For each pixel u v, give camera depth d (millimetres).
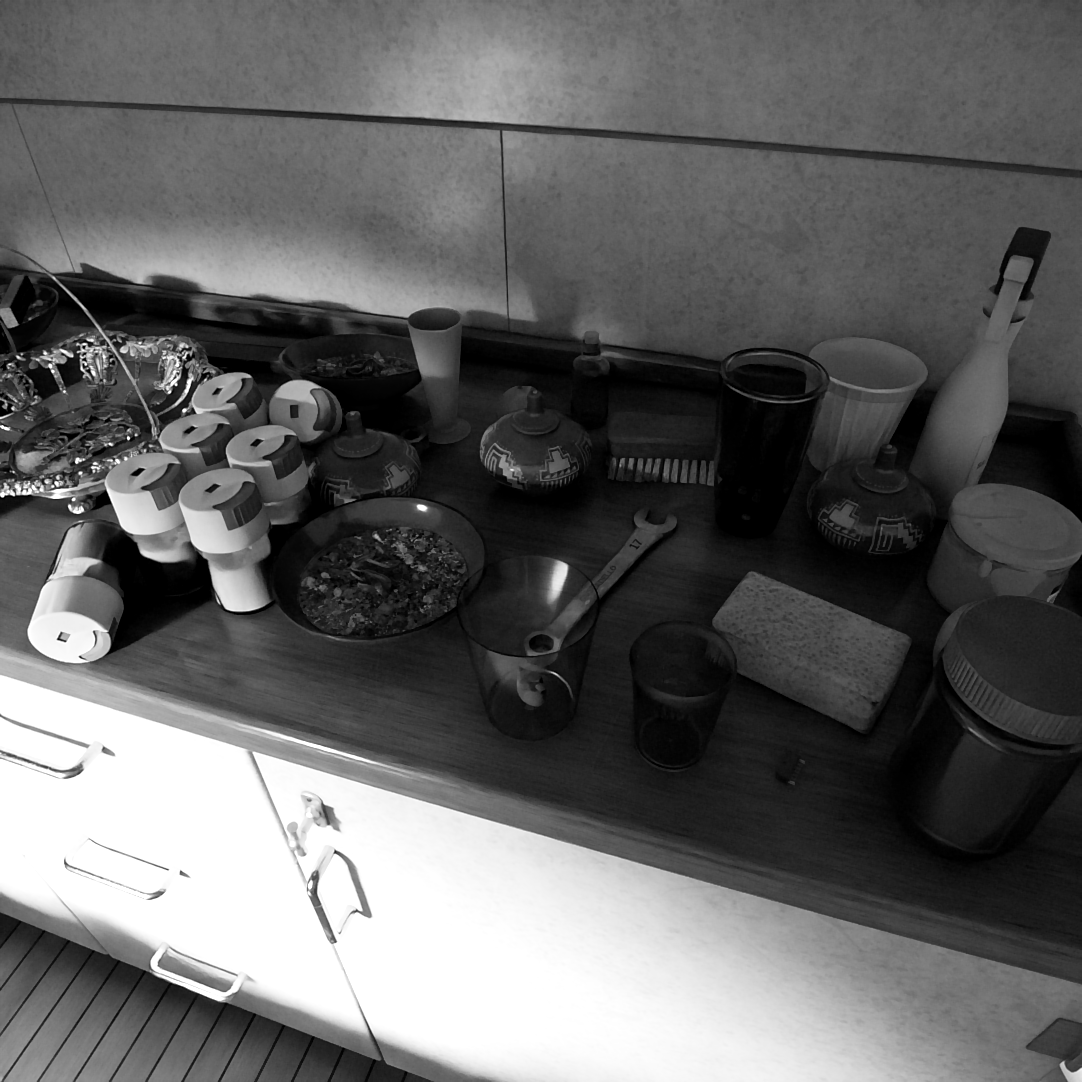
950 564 623
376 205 904
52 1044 1207
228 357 949
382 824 622
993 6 625
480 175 846
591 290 890
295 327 1019
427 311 789
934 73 665
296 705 577
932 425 686
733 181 774
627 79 741
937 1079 614
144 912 984
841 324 829
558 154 808
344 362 875
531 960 703
